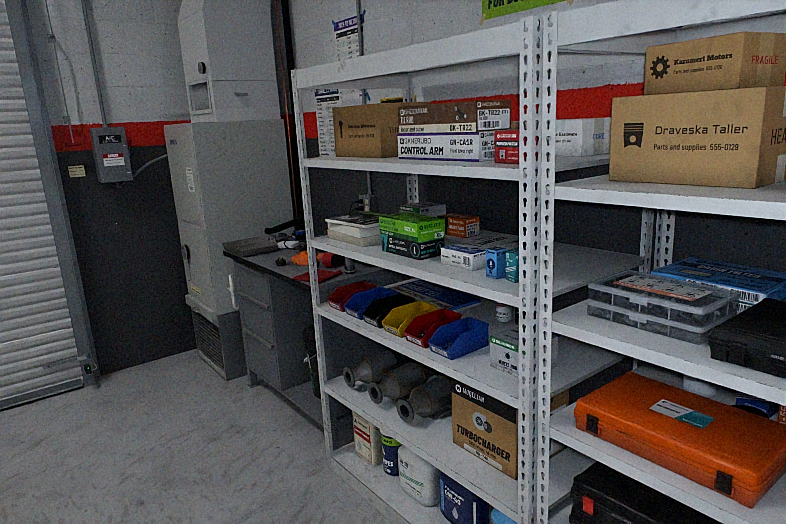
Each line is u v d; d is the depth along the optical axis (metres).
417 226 1.883
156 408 3.341
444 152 1.790
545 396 1.478
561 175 2.107
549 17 1.254
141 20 3.633
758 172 1.122
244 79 3.434
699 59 1.193
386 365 2.505
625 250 1.955
